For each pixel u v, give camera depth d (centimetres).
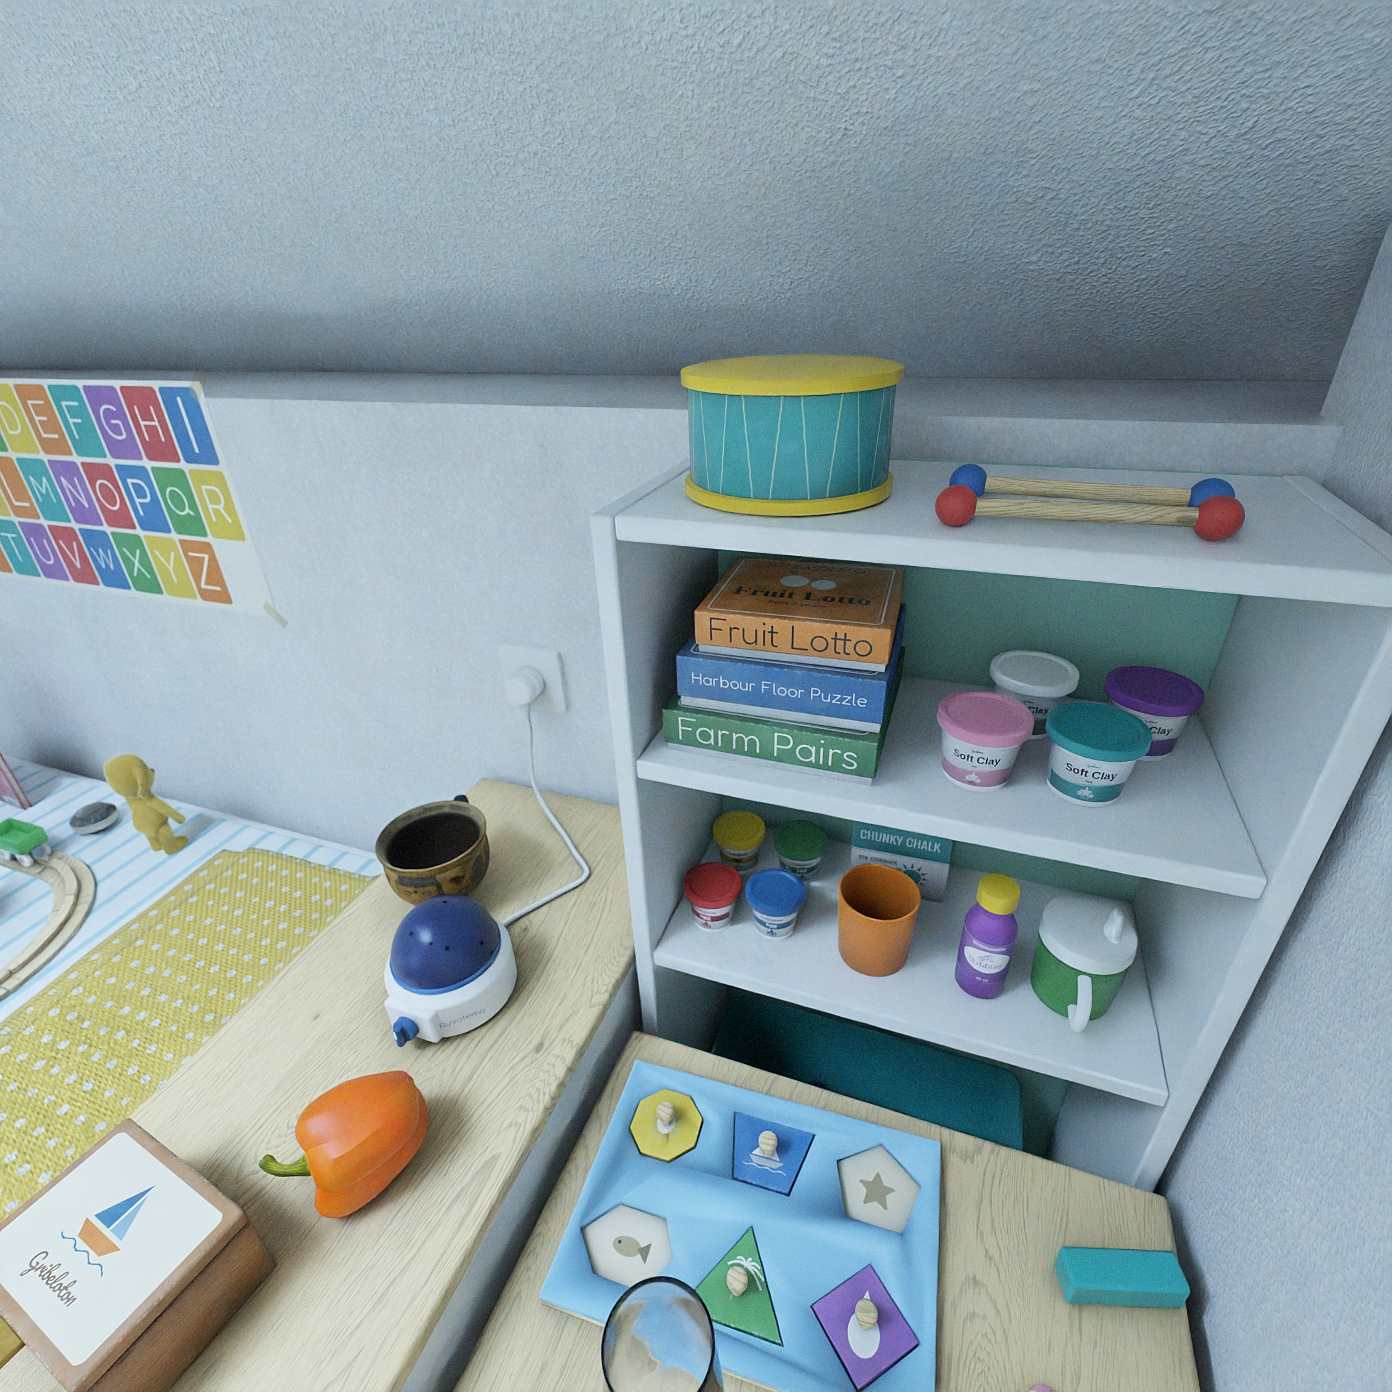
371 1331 46.9
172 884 106.4
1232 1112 53.4
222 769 123.8
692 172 56.8
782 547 46.6
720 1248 54.6
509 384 89.7
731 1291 52.1
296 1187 54.6
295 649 102.9
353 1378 44.9
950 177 53.2
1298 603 47.8
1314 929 46.3
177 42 51.6
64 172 69.6
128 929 96.8
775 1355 49.1
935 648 68.5
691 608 66.9
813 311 74.0
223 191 68.8
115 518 102.8
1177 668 62.0
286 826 125.3
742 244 64.8
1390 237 49.9
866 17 42.0
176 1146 57.5
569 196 61.9
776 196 58.0
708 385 46.1
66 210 76.5
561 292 77.8
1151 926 67.3
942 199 55.6
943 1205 57.7
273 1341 46.6
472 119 54.7
